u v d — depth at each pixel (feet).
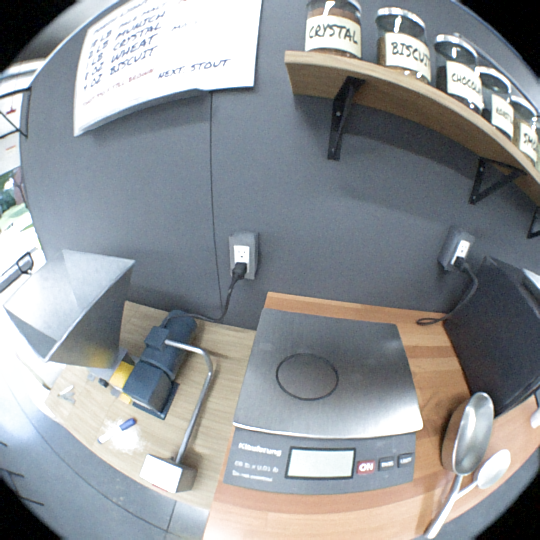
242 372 1.778
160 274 1.994
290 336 1.186
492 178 0.827
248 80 0.875
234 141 1.177
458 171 0.934
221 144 1.198
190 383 1.623
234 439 0.729
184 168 1.326
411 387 0.864
